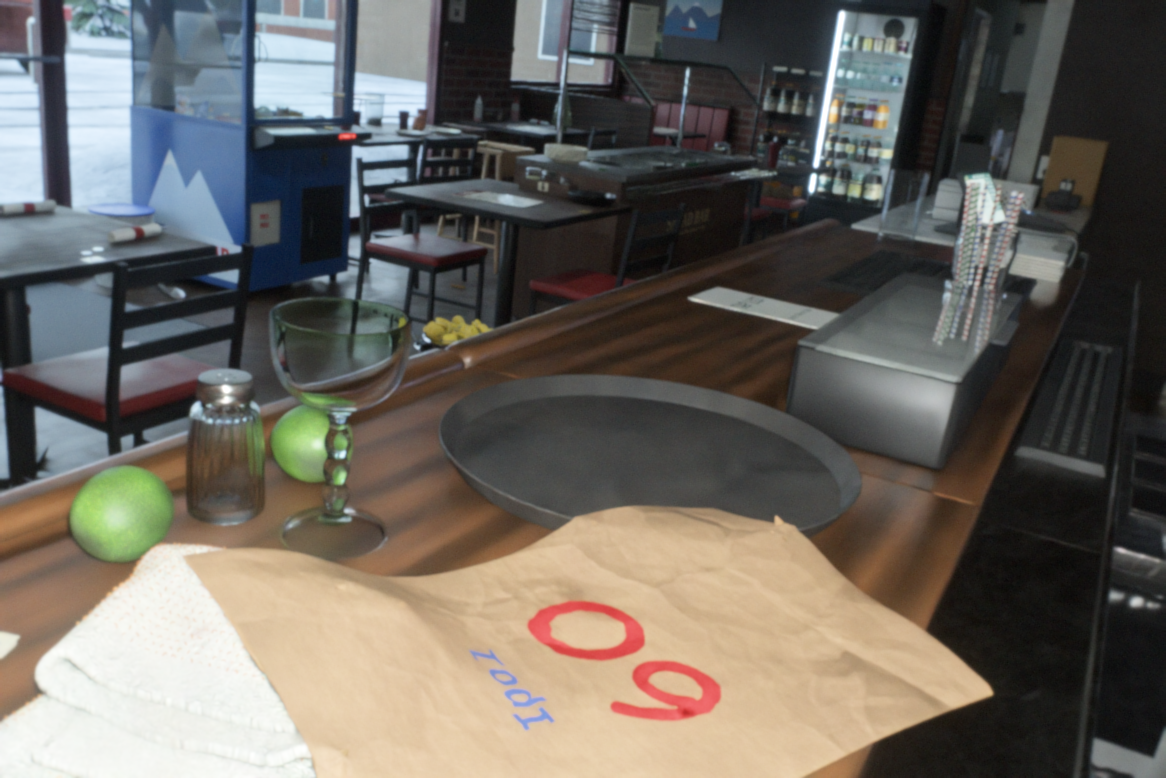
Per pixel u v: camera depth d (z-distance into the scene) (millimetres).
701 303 1492
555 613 642
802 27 9158
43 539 661
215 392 679
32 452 2976
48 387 2531
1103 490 987
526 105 8565
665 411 1016
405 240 4686
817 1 9046
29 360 2904
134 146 5290
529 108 8558
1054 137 5106
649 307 1434
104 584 619
